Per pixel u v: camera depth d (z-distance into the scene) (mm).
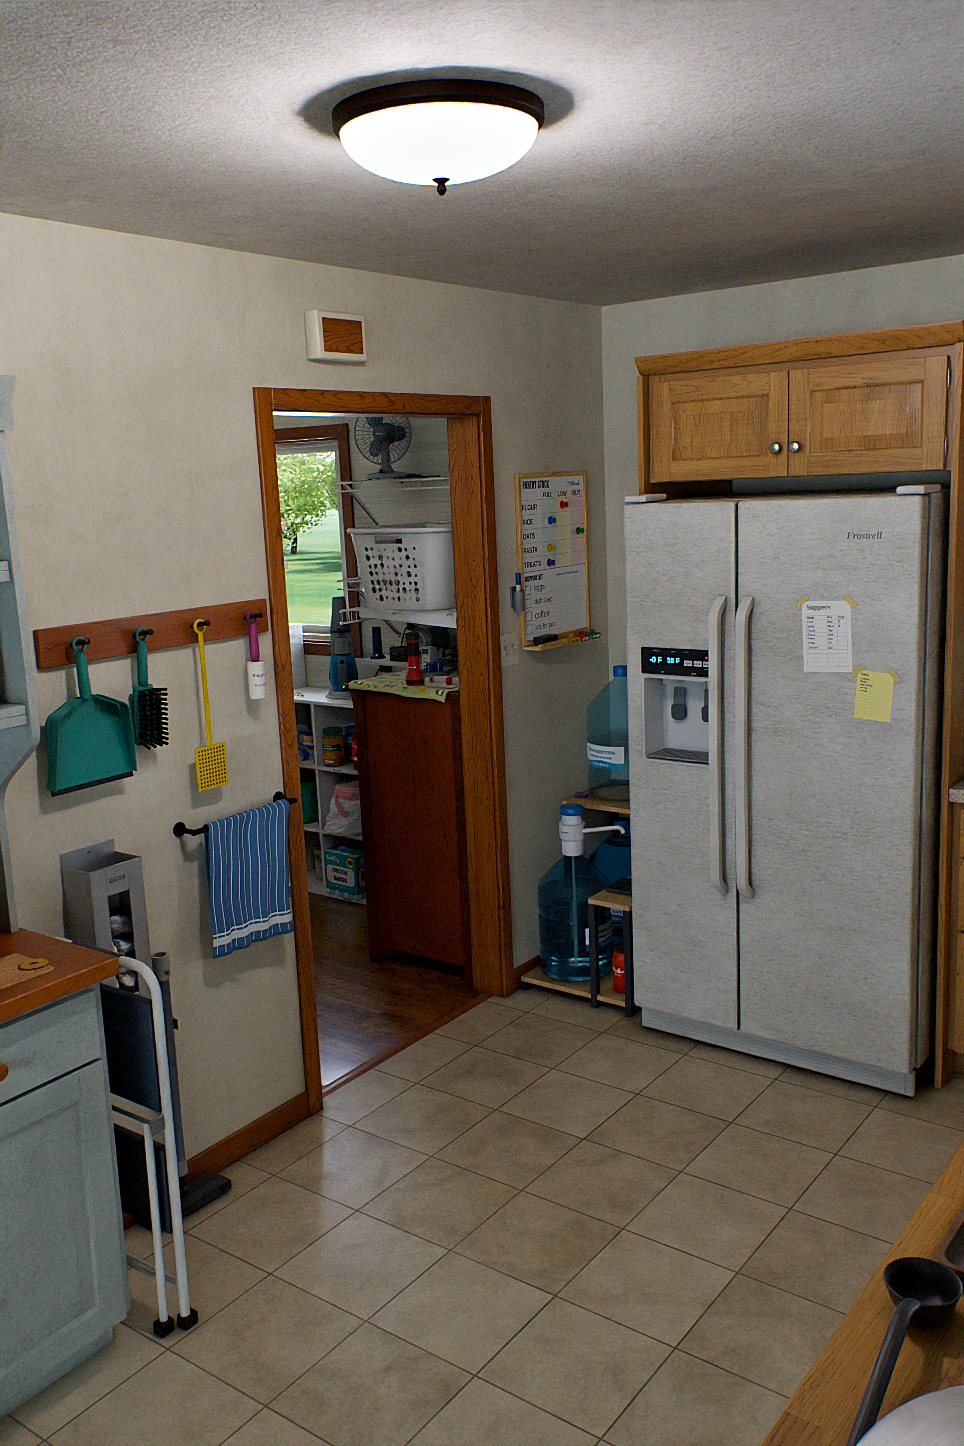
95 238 2912
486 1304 2855
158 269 3057
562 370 4485
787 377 3645
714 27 1768
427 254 3414
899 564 3358
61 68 1823
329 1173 3416
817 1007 3740
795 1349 2676
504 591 4312
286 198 2682
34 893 2919
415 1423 2514
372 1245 3090
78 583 2945
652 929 4043
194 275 3145
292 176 2495
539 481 4409
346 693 5532
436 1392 2594
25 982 2450
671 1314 2797
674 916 3984
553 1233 3105
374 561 4476
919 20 1790
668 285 4203
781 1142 3473
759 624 3629
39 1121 2492
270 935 3450
